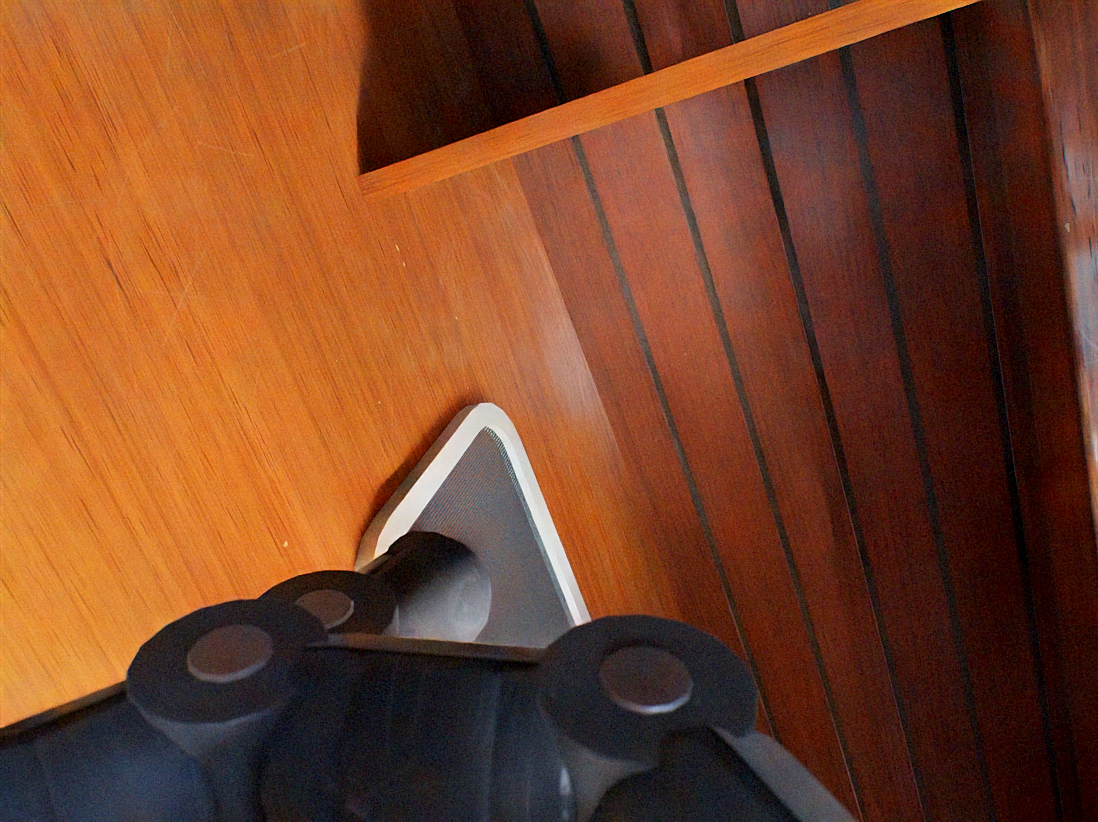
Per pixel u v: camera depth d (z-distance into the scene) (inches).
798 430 23.31
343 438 12.78
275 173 12.41
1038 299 15.20
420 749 2.51
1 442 8.03
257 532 10.84
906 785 29.36
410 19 17.14
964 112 19.05
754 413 23.26
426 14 17.84
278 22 13.11
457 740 2.52
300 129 13.15
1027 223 14.83
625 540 23.38
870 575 25.56
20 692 7.79
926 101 18.91
